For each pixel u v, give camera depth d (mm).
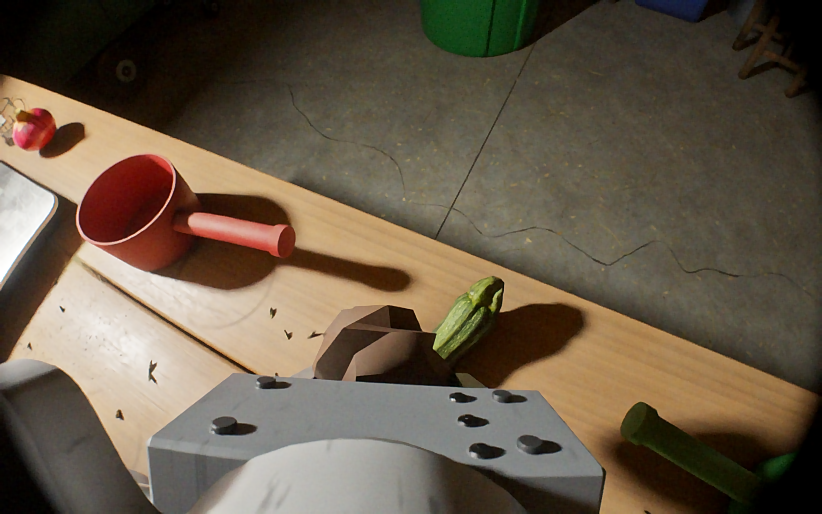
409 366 148
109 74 1650
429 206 1409
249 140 1619
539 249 1303
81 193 370
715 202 1351
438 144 1547
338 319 173
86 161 392
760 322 1130
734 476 184
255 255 323
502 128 1569
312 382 116
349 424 92
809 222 1287
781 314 1134
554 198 1395
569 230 1330
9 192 341
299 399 104
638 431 197
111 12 1519
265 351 284
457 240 1336
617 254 1277
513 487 75
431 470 56
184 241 315
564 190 1410
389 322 160
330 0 2113
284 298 303
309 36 1951
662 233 1304
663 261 1254
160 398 270
